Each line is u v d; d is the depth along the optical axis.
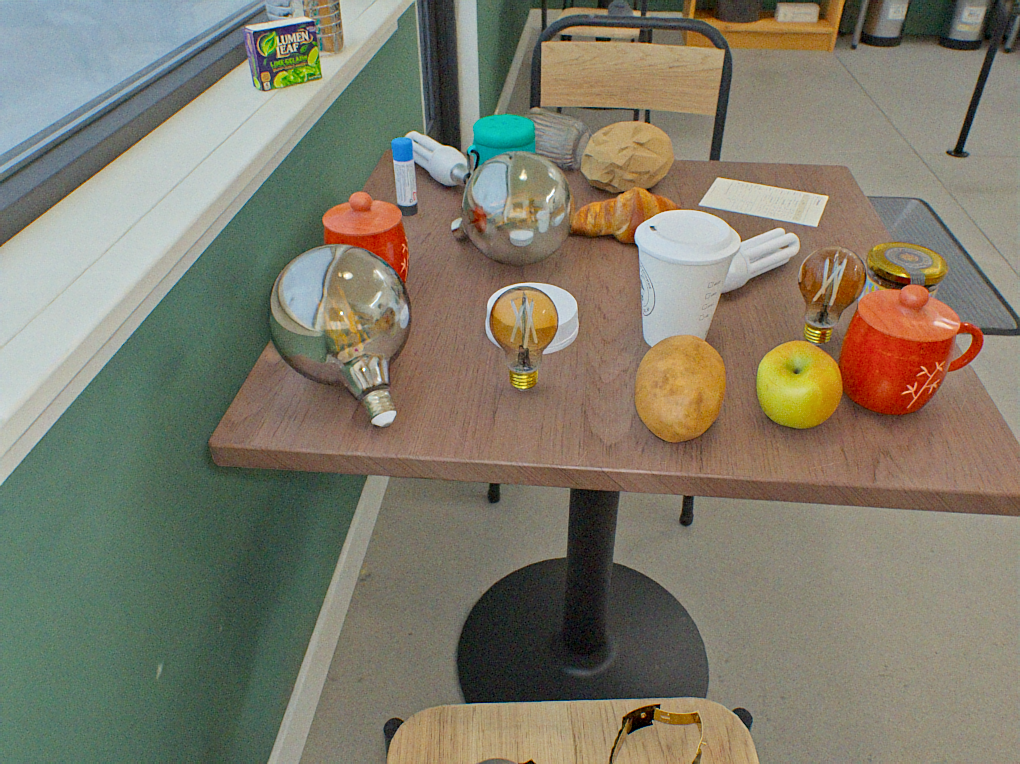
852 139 3.339
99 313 0.587
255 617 1.037
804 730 1.252
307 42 1.015
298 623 1.207
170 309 0.779
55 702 0.635
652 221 0.740
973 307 2.250
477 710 0.786
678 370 0.653
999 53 4.414
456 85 2.747
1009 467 0.650
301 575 1.208
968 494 0.629
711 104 1.540
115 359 0.691
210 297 0.862
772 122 3.505
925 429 0.688
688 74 1.520
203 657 0.893
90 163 0.788
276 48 0.992
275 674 1.121
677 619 1.406
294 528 1.166
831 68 4.174
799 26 4.400
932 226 2.662
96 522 0.677
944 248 2.536
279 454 0.669
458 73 2.753
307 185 1.142
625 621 1.393
